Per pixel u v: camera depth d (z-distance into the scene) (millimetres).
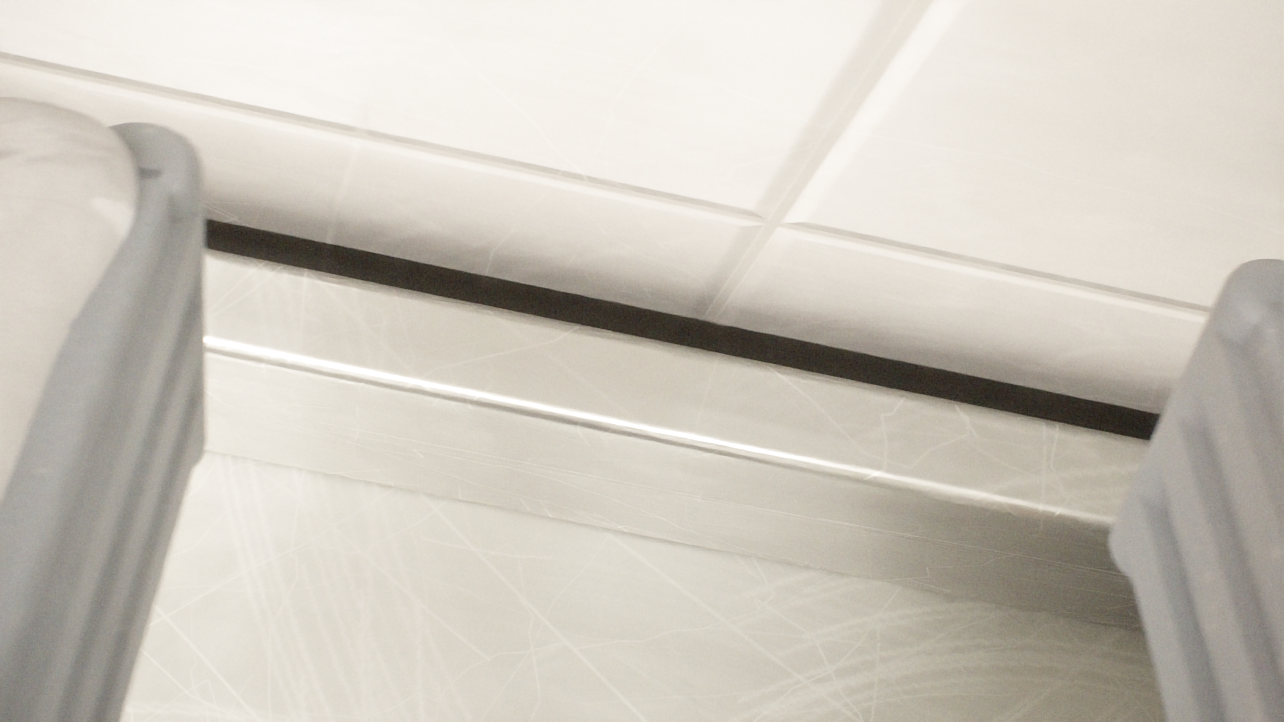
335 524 419
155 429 67
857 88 244
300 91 279
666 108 261
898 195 278
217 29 262
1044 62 228
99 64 282
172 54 274
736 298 340
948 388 373
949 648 431
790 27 230
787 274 322
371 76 269
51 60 284
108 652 63
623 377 332
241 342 324
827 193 282
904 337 345
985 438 338
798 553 413
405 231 335
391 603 417
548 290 355
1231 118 234
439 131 285
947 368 360
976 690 430
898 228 291
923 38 227
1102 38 219
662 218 305
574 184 297
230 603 413
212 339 324
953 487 335
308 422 367
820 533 386
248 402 358
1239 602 68
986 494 336
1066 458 339
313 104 283
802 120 257
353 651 414
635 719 419
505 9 239
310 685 411
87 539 58
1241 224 266
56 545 56
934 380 369
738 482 351
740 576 428
